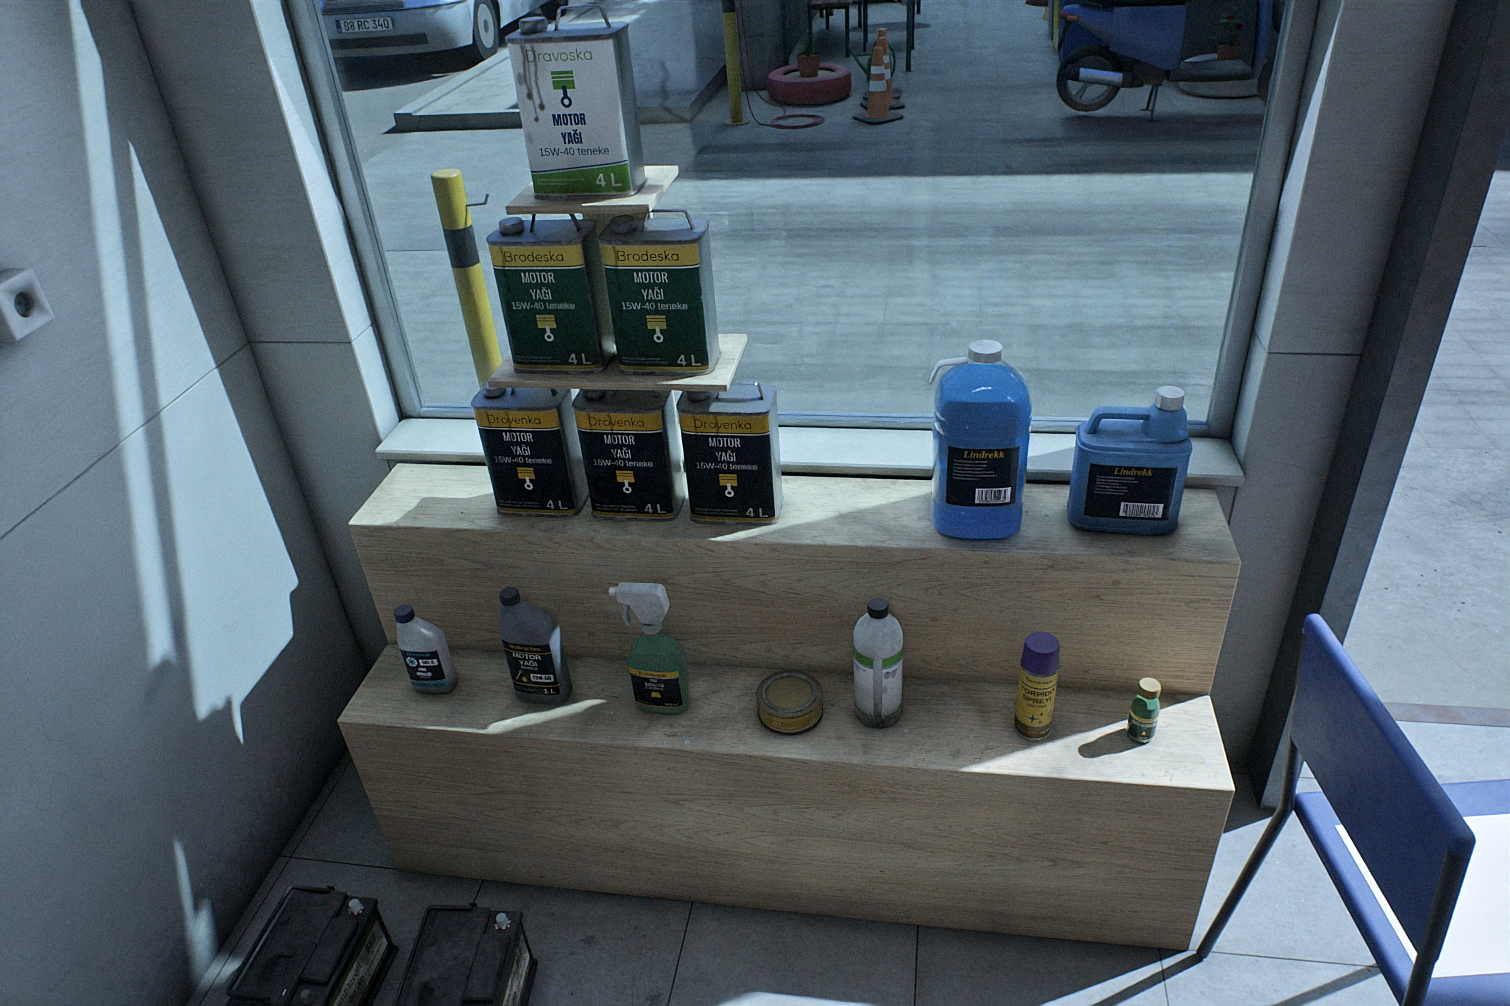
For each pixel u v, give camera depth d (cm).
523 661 190.3
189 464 194.4
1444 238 150.1
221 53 177.6
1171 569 173.5
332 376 211.6
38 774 162.7
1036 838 183.1
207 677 201.3
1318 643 142.9
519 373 178.3
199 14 174.4
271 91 180.0
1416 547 288.5
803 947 200.1
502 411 183.4
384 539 198.3
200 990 200.1
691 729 188.5
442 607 205.9
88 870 173.2
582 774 193.2
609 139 153.5
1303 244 166.4
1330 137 157.0
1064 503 187.7
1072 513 179.7
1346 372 177.0
